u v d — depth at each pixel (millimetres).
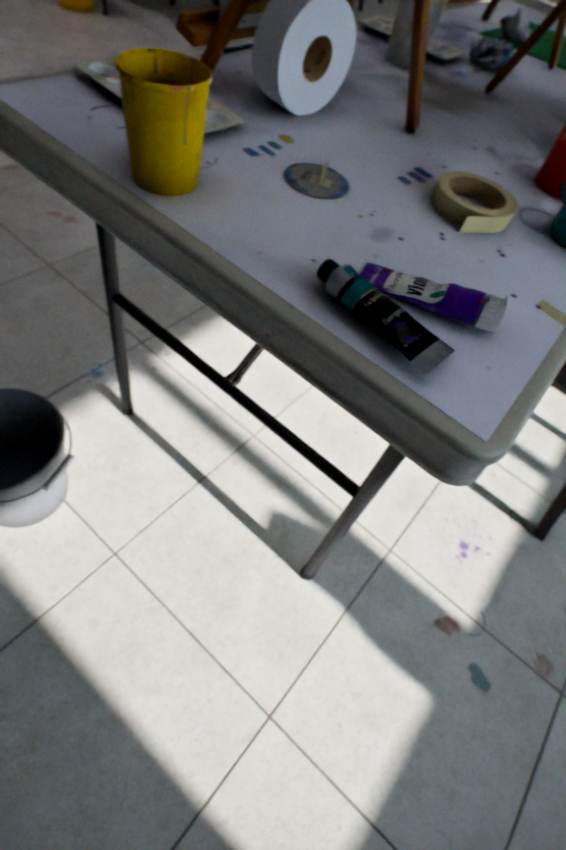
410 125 726
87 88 636
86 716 825
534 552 1178
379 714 906
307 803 807
